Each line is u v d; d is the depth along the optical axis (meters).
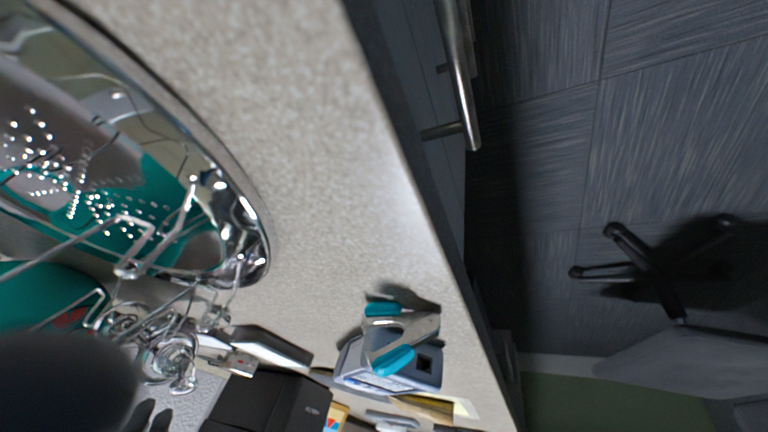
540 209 1.036
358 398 0.631
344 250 0.158
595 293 1.372
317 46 0.078
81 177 0.143
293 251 0.171
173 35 0.084
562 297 1.458
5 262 0.255
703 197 0.870
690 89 0.665
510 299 1.579
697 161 0.790
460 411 0.488
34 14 0.078
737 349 0.672
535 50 0.666
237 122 0.104
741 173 0.791
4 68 0.096
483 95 0.768
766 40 0.575
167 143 0.106
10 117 0.118
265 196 0.134
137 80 0.091
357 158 0.106
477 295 0.387
